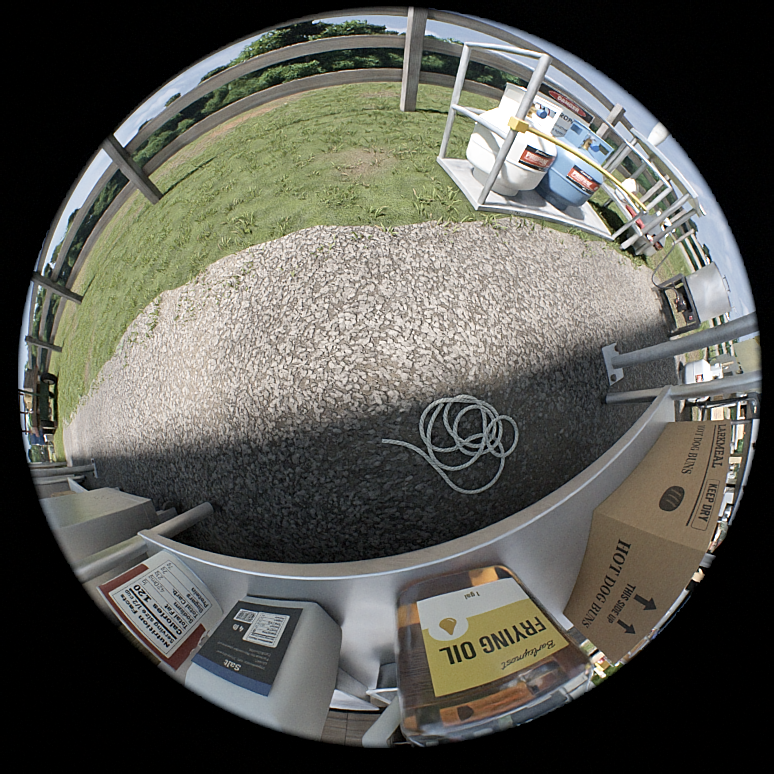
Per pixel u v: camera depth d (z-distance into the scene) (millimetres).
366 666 112
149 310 459
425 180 558
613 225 654
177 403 425
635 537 75
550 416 456
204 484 399
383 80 430
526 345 478
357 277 485
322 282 481
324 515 409
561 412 458
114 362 421
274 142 630
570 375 473
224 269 483
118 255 521
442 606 104
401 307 477
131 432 392
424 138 631
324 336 463
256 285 476
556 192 462
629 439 182
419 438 441
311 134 631
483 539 166
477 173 513
